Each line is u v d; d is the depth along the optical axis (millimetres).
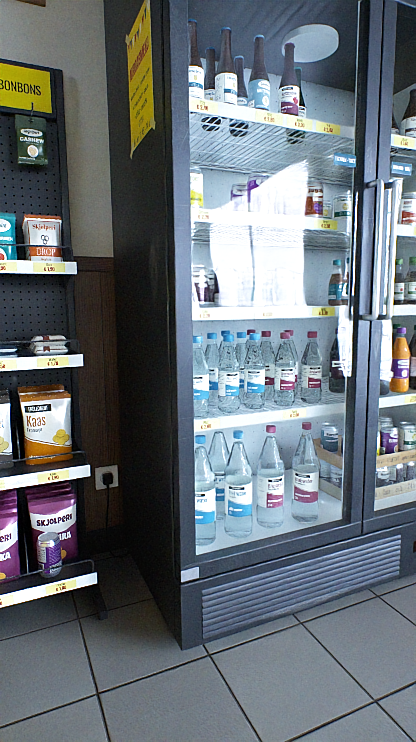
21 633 1340
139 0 1155
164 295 1136
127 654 1256
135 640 1308
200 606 1214
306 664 1215
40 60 1472
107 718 1062
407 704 1091
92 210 1596
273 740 1005
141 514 1495
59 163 1490
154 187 1149
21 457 1421
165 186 1082
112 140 1503
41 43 1467
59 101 1465
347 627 1352
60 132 1478
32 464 1356
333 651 1259
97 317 1651
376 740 1002
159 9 1032
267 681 1162
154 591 1414
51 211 1507
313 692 1127
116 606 1456
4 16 1417
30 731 1032
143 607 1450
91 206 1593
